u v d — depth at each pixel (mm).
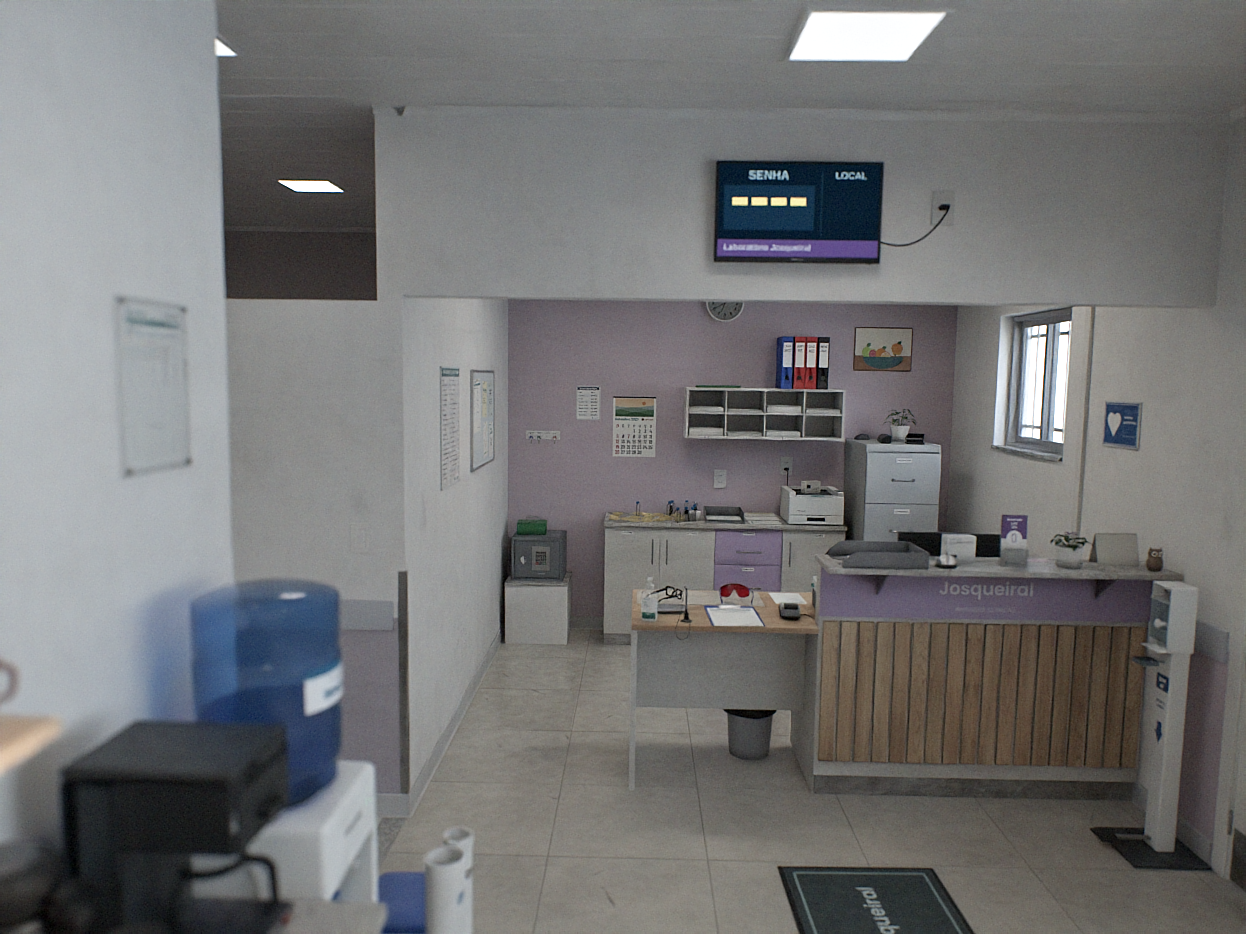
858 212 3332
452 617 4504
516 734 4525
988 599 3793
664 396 6266
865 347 6195
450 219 3425
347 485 3539
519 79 3051
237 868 1368
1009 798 3905
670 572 5956
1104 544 3736
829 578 3797
